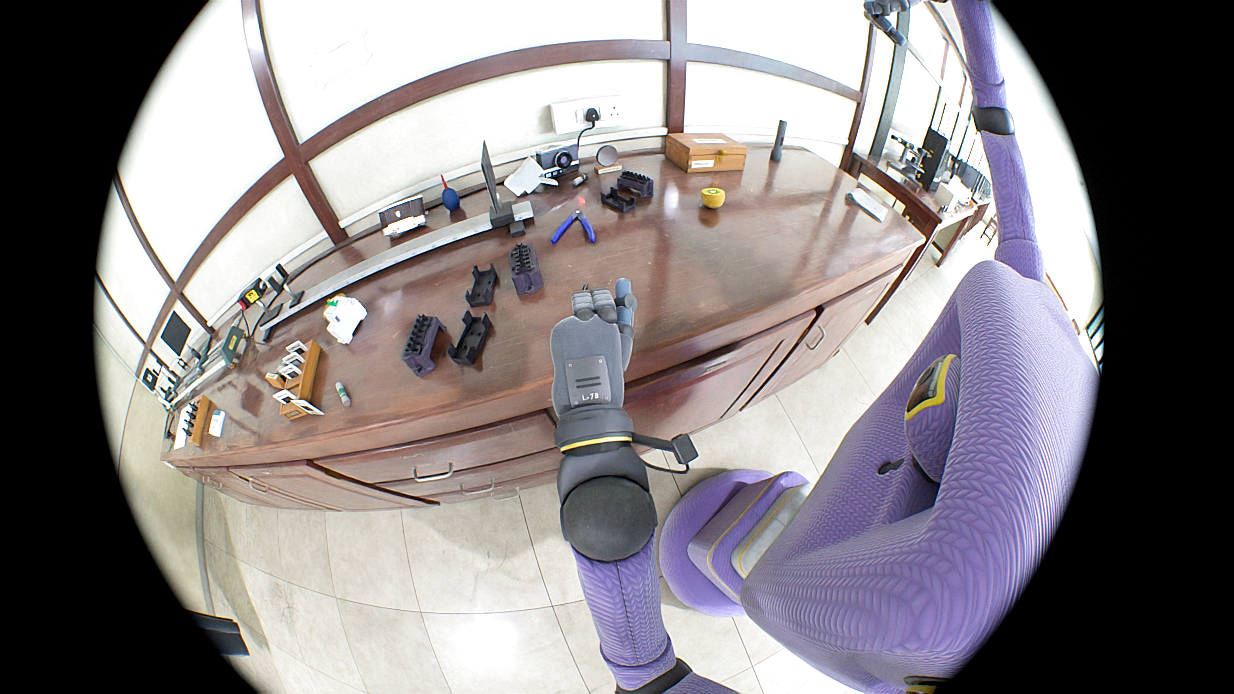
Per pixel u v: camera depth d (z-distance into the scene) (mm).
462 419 409
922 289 1459
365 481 505
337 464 401
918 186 760
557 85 642
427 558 792
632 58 608
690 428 899
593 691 438
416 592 680
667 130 825
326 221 629
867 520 154
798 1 435
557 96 669
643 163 755
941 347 169
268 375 341
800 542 212
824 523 205
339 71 355
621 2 473
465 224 565
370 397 351
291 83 285
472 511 943
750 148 862
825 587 103
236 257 491
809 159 839
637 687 128
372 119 500
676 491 965
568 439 203
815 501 273
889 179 877
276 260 617
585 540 159
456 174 735
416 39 402
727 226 540
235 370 391
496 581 760
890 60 554
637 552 172
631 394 489
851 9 393
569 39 541
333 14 214
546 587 753
